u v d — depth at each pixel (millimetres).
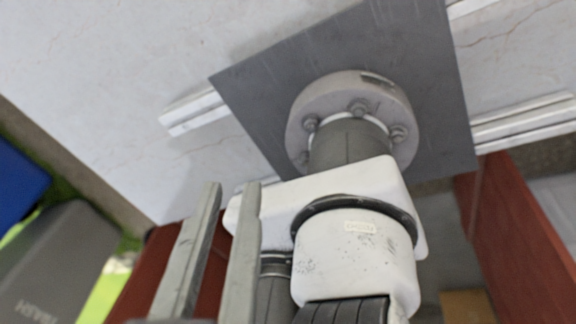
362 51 358
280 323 288
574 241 1184
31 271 1650
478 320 1975
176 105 485
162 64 460
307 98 367
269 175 585
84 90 513
